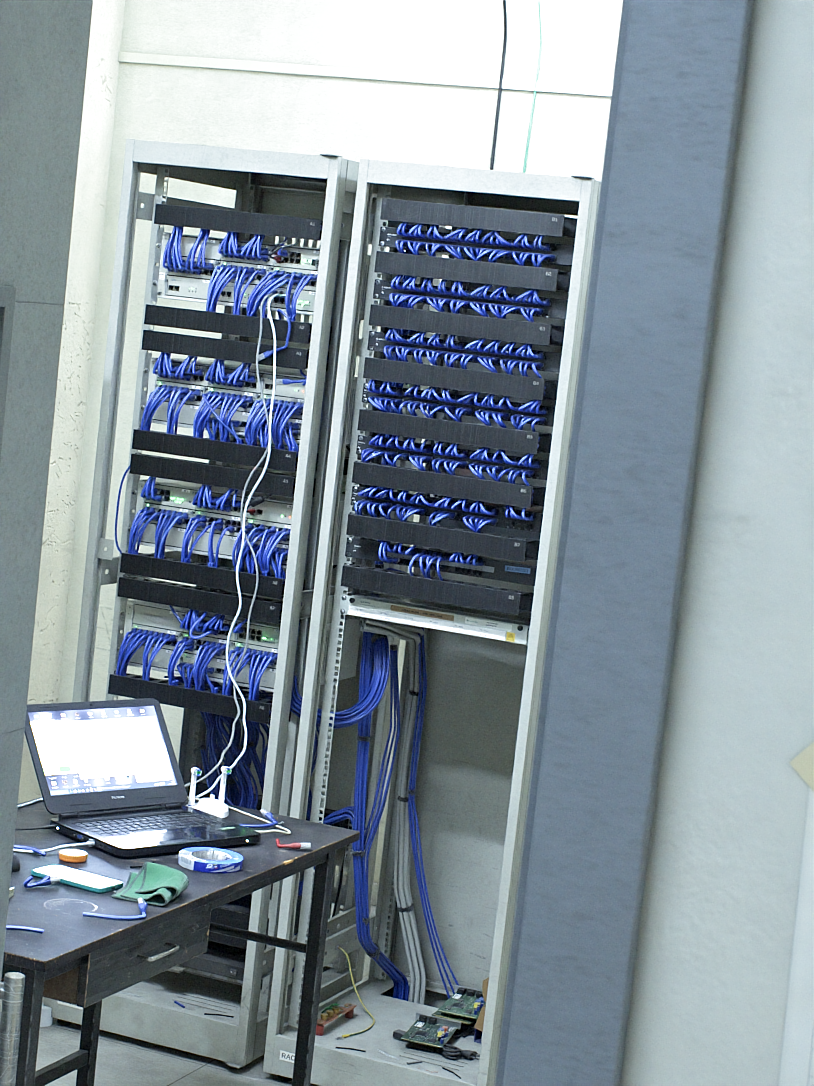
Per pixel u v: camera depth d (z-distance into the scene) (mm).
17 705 2473
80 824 4385
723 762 1095
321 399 5232
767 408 1078
